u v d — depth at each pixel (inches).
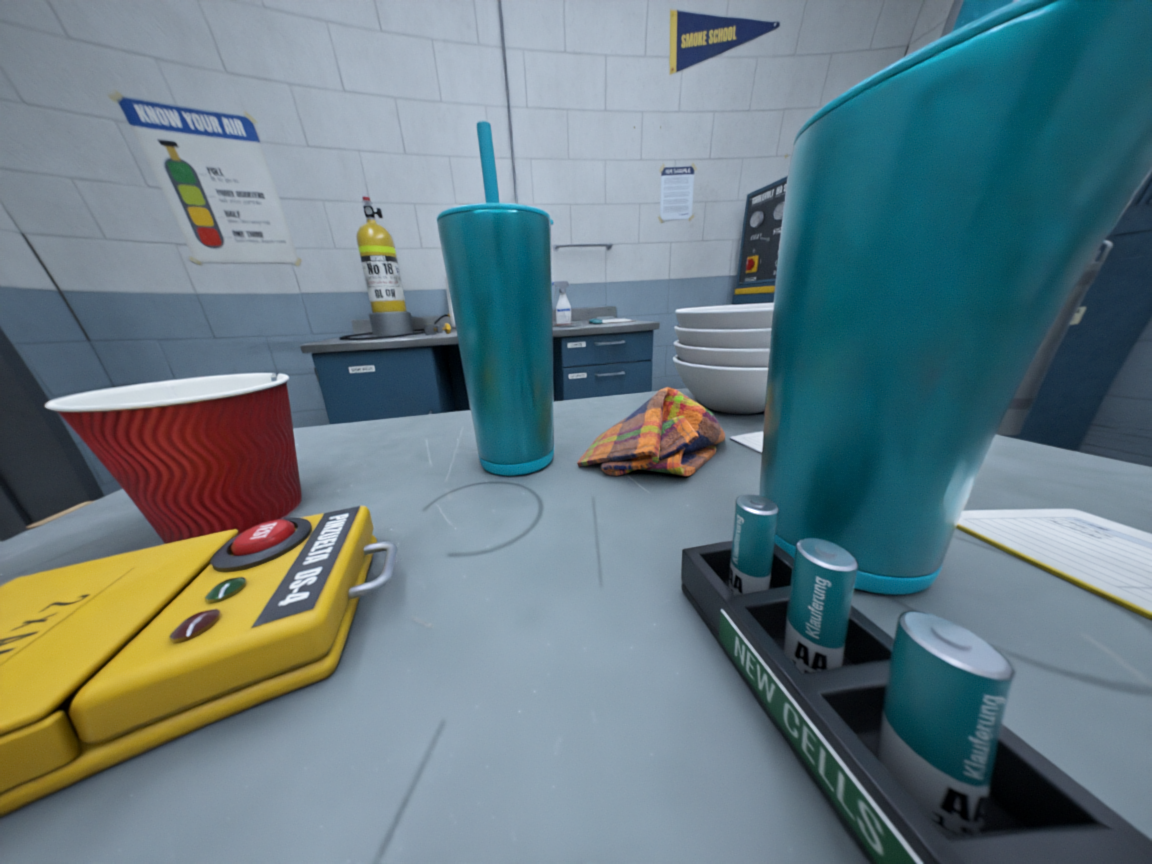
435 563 7.83
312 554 6.60
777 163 89.03
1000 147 4.46
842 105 5.22
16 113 65.33
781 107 85.79
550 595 6.81
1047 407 62.91
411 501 10.40
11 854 4.62
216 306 75.32
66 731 4.83
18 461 67.39
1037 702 5.25
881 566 6.35
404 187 75.38
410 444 14.81
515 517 9.32
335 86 69.55
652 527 8.62
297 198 72.81
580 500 9.94
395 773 4.53
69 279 71.03
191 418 8.03
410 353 61.62
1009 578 7.11
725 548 6.48
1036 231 4.62
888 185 4.92
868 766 3.72
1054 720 5.10
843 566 4.39
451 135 74.54
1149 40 4.15
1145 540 8.05
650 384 72.20
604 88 77.62
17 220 68.28
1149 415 64.13
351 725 5.04
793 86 85.10
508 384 10.36
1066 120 4.32
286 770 4.72
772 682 4.59
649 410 11.63
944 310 4.98
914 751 3.82
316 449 14.88
